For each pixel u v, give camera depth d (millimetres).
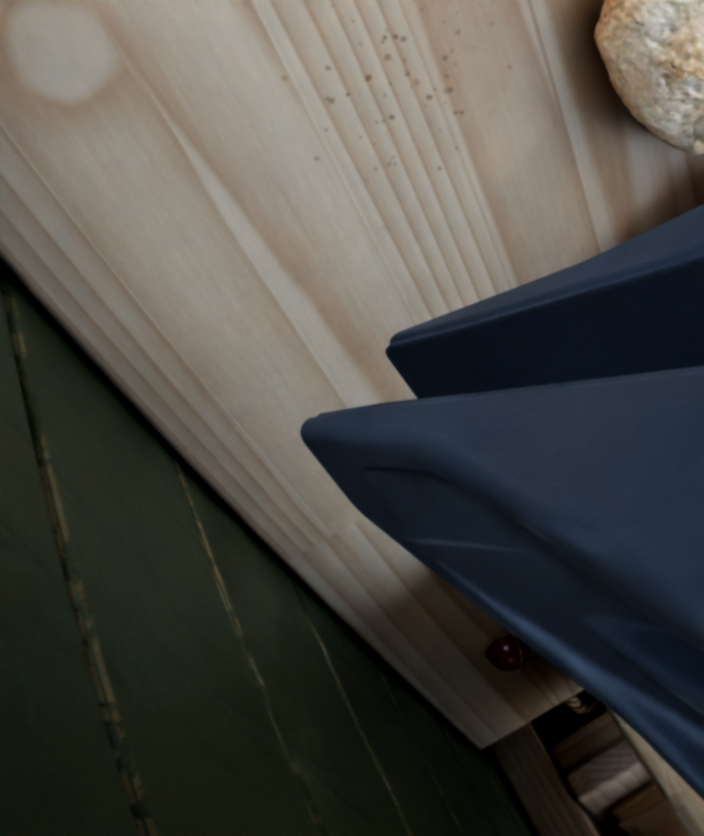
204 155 330
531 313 96
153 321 363
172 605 301
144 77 302
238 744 279
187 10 295
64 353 344
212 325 377
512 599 94
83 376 351
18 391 277
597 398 69
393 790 426
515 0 346
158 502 353
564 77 378
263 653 367
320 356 413
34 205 312
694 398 61
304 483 459
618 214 439
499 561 91
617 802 841
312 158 350
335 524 490
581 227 434
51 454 275
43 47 281
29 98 289
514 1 346
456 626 613
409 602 569
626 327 90
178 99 313
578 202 424
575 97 386
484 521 87
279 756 308
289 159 346
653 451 58
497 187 398
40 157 302
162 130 317
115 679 226
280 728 330
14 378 279
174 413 396
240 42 310
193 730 253
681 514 51
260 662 356
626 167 423
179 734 242
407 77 347
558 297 94
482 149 382
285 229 364
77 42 285
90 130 305
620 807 833
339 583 525
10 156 297
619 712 90
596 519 55
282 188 352
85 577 247
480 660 660
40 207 313
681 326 86
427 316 426
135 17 289
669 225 91
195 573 346
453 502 89
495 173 393
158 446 400
